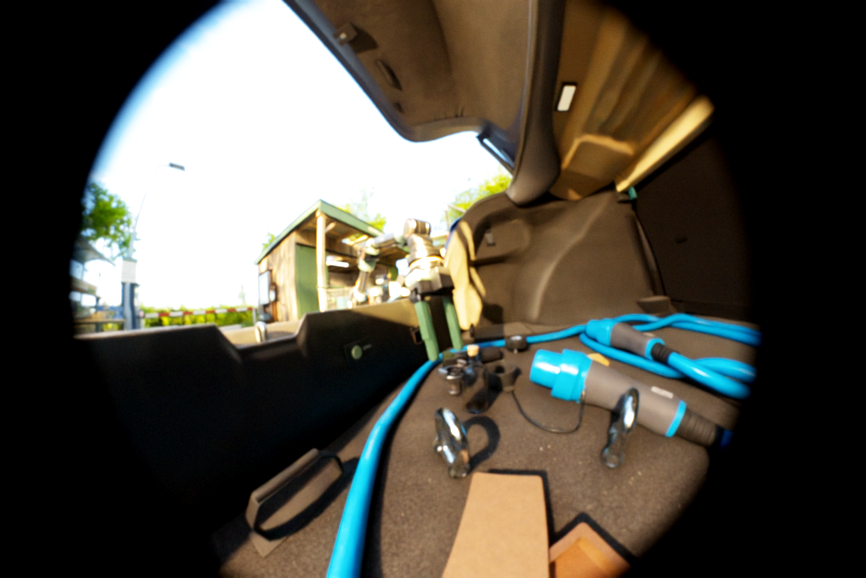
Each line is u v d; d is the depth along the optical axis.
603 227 0.372
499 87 0.328
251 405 0.096
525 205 0.532
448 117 0.589
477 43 0.212
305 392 0.157
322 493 0.079
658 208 0.182
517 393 0.219
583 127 0.192
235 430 0.072
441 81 0.458
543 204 0.510
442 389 0.281
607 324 0.241
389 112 0.599
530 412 0.167
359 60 0.302
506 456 0.113
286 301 3.237
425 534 0.050
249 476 0.059
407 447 0.150
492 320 0.733
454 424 0.109
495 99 0.392
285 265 3.263
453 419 0.113
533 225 0.614
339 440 0.158
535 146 0.312
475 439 0.149
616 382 0.102
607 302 0.385
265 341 0.137
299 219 2.886
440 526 0.056
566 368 0.158
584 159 0.274
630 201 0.284
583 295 0.437
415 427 0.186
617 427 0.067
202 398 0.058
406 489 0.094
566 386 0.152
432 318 0.503
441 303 0.552
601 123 0.152
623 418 0.053
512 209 0.559
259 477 0.066
